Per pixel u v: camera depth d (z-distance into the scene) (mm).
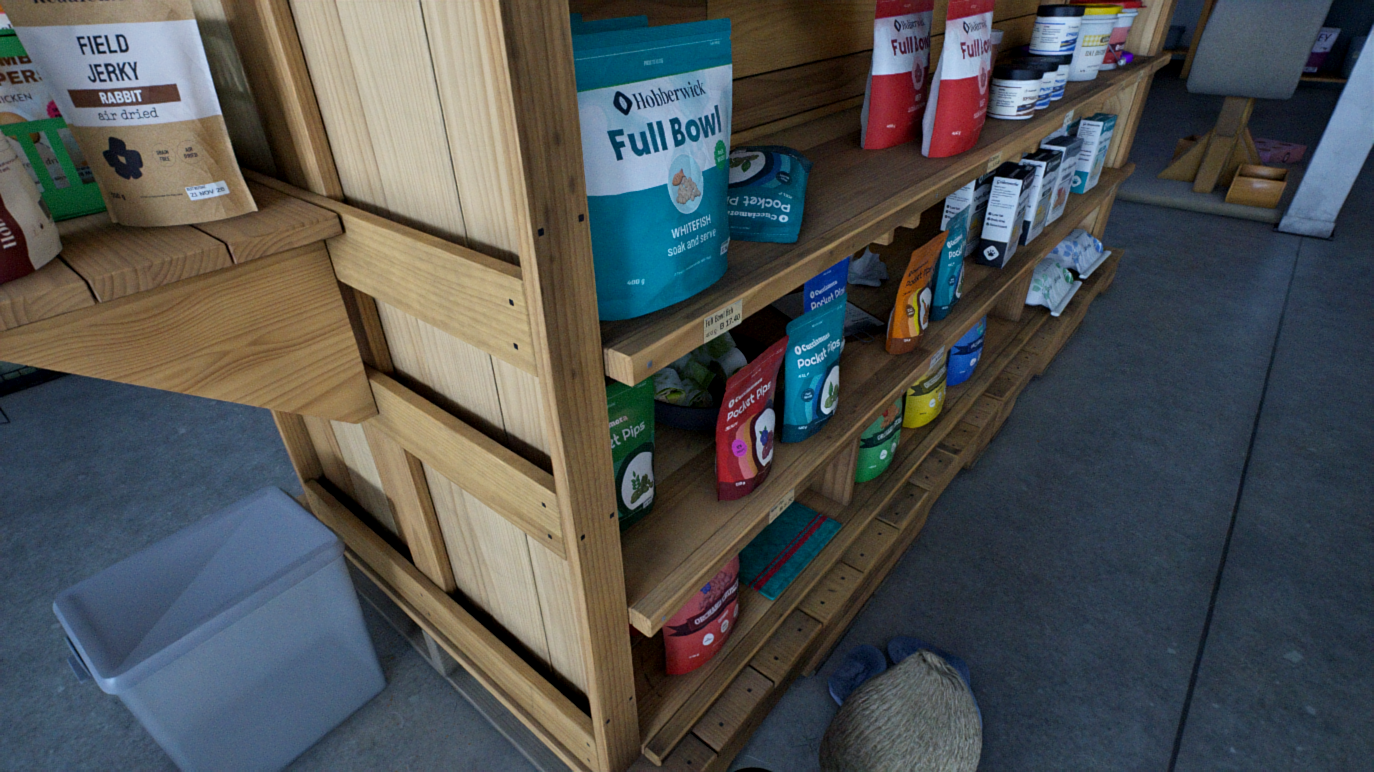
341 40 633
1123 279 2594
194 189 657
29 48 598
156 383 672
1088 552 1429
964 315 1395
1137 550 1431
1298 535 1455
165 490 1676
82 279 560
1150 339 2194
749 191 868
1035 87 1336
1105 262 2383
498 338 595
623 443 838
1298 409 1846
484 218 605
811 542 1249
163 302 654
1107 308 2390
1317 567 1380
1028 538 1468
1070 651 1230
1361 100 2659
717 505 930
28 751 1119
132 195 648
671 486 966
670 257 636
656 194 608
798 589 1163
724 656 1056
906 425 1550
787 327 936
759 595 1155
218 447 1822
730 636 1086
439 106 578
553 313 544
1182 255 2779
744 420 897
